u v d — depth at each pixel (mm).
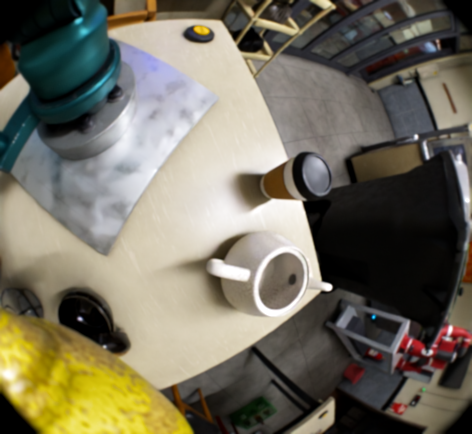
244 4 470
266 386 1219
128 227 213
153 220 228
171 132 226
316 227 1053
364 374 1812
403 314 657
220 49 266
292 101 1325
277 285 299
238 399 1091
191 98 236
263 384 1203
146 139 211
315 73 1520
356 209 822
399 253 575
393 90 2191
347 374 1828
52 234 159
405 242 529
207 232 262
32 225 140
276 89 1253
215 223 267
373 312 1224
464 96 820
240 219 285
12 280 108
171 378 224
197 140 254
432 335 398
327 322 1484
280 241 233
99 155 183
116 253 204
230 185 277
